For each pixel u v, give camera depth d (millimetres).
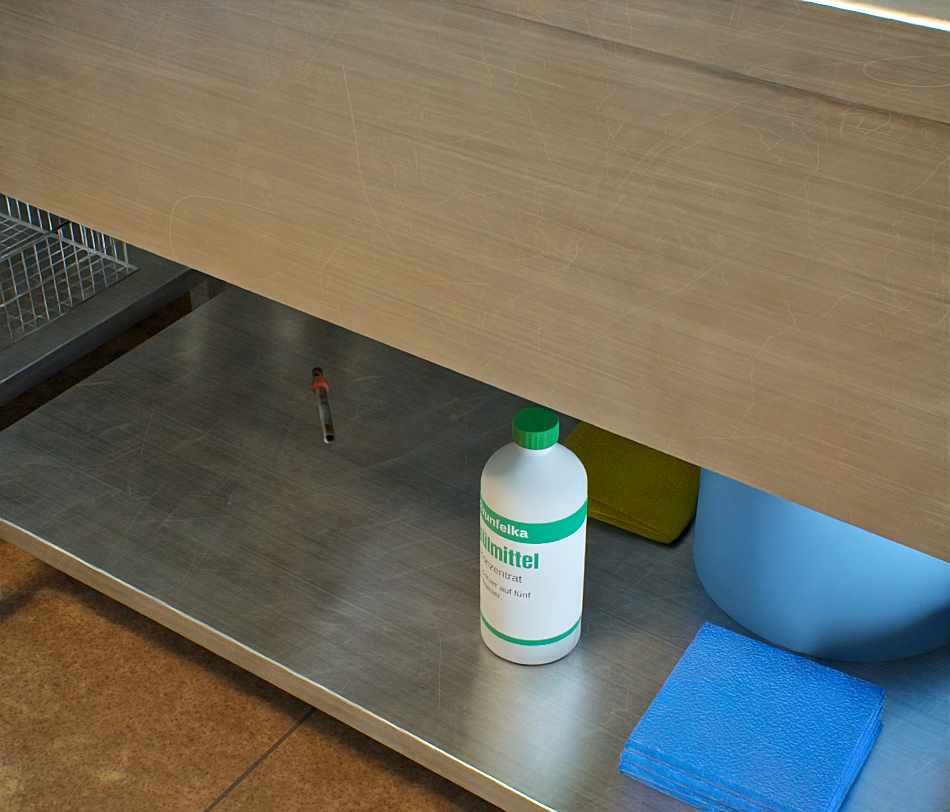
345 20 957
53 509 1567
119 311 1865
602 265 931
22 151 1213
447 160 963
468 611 1441
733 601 1420
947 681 1367
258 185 1074
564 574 1332
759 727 1277
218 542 1523
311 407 1702
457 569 1487
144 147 1126
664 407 957
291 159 1043
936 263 804
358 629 1423
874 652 1379
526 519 1288
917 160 783
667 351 934
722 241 873
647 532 1518
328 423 1657
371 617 1436
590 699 1351
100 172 1169
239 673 1661
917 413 854
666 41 826
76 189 1196
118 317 1867
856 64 771
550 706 1345
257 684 1647
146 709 1622
